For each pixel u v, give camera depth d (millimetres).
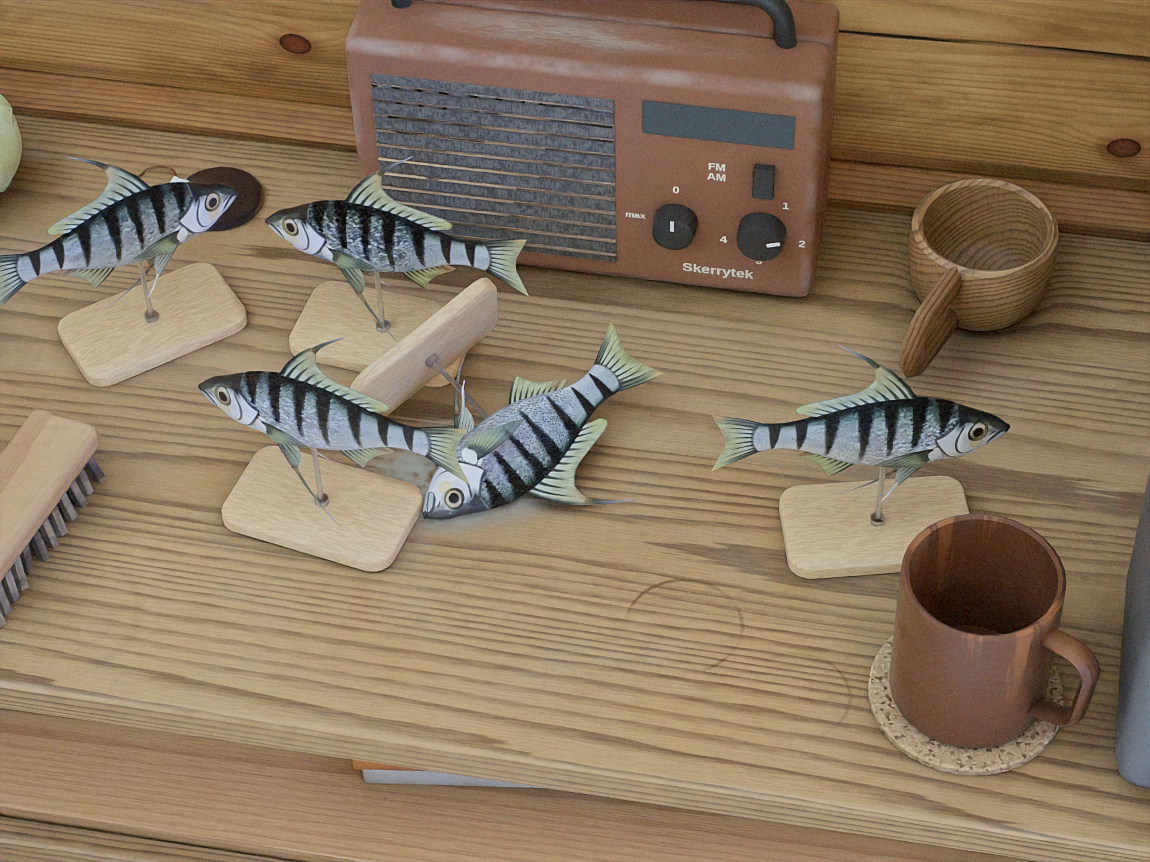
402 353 1438
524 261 1562
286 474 1452
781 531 1429
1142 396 1492
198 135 1664
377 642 1382
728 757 1327
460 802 1517
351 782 1528
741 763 1325
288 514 1432
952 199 1535
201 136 1663
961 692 1283
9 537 1382
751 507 1441
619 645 1378
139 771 1537
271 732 1353
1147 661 1220
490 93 1466
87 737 1554
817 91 1426
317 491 1443
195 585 1411
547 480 1443
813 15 1467
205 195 1491
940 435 1359
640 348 1527
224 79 1633
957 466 1459
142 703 1359
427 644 1381
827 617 1388
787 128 1444
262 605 1401
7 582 1395
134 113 1672
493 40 1458
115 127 1671
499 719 1346
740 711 1347
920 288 1515
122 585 1412
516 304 1554
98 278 1496
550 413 1451
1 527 1386
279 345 1534
